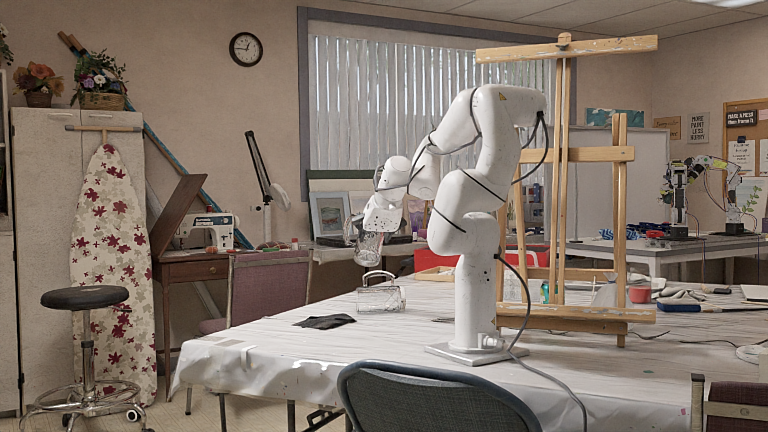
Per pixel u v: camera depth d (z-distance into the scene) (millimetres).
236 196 4252
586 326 1662
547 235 4453
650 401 1246
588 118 5718
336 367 1541
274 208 4380
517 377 1402
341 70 4643
